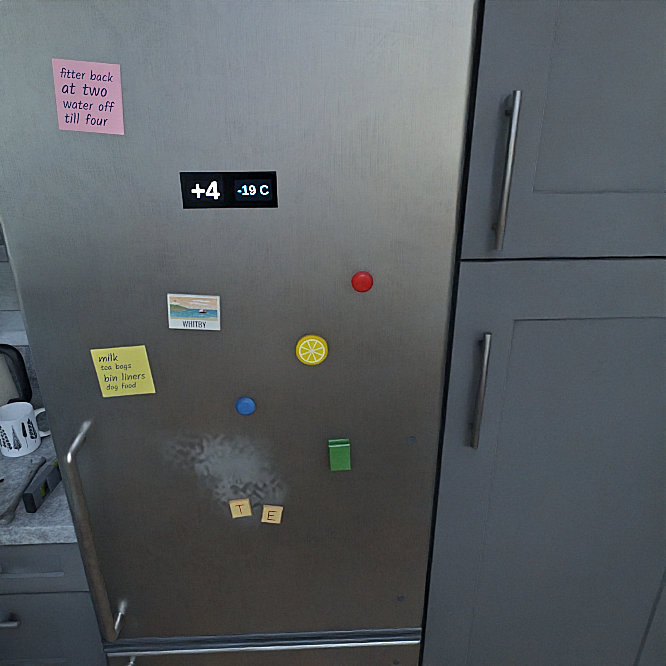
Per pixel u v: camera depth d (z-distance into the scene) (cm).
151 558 93.1
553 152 79.8
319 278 74.4
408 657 105.7
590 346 92.8
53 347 76.8
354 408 82.8
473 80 76.5
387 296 75.8
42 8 60.6
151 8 61.0
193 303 74.6
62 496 108.1
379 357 79.5
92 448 83.8
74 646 115.6
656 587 116.5
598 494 105.7
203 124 66.0
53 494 108.7
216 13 61.4
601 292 88.2
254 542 92.6
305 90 65.0
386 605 99.8
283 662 104.8
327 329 77.4
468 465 100.9
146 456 84.8
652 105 77.8
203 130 66.3
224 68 63.7
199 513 89.6
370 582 97.3
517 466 102.3
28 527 100.4
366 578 96.9
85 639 114.9
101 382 79.3
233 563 94.3
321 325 77.1
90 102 64.5
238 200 69.6
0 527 100.4
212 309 75.0
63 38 61.8
